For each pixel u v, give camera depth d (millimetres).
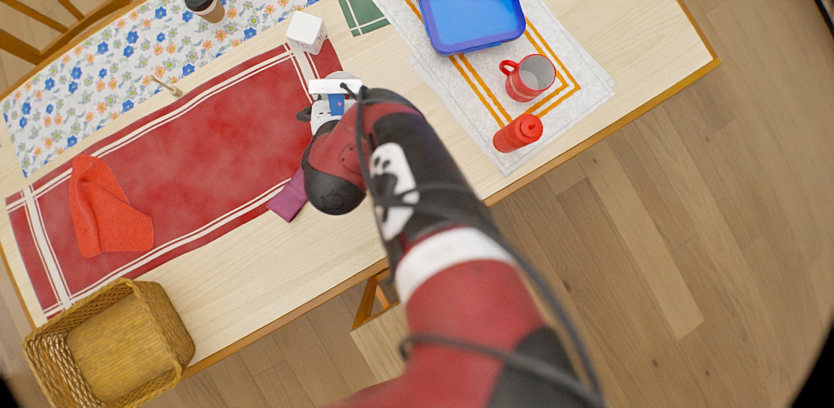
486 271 248
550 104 880
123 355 800
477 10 823
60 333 780
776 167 1656
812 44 1726
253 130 860
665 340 1571
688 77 899
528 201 1613
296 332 1542
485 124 872
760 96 1686
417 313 248
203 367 811
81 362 794
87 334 801
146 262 828
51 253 822
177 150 852
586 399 191
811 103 1693
